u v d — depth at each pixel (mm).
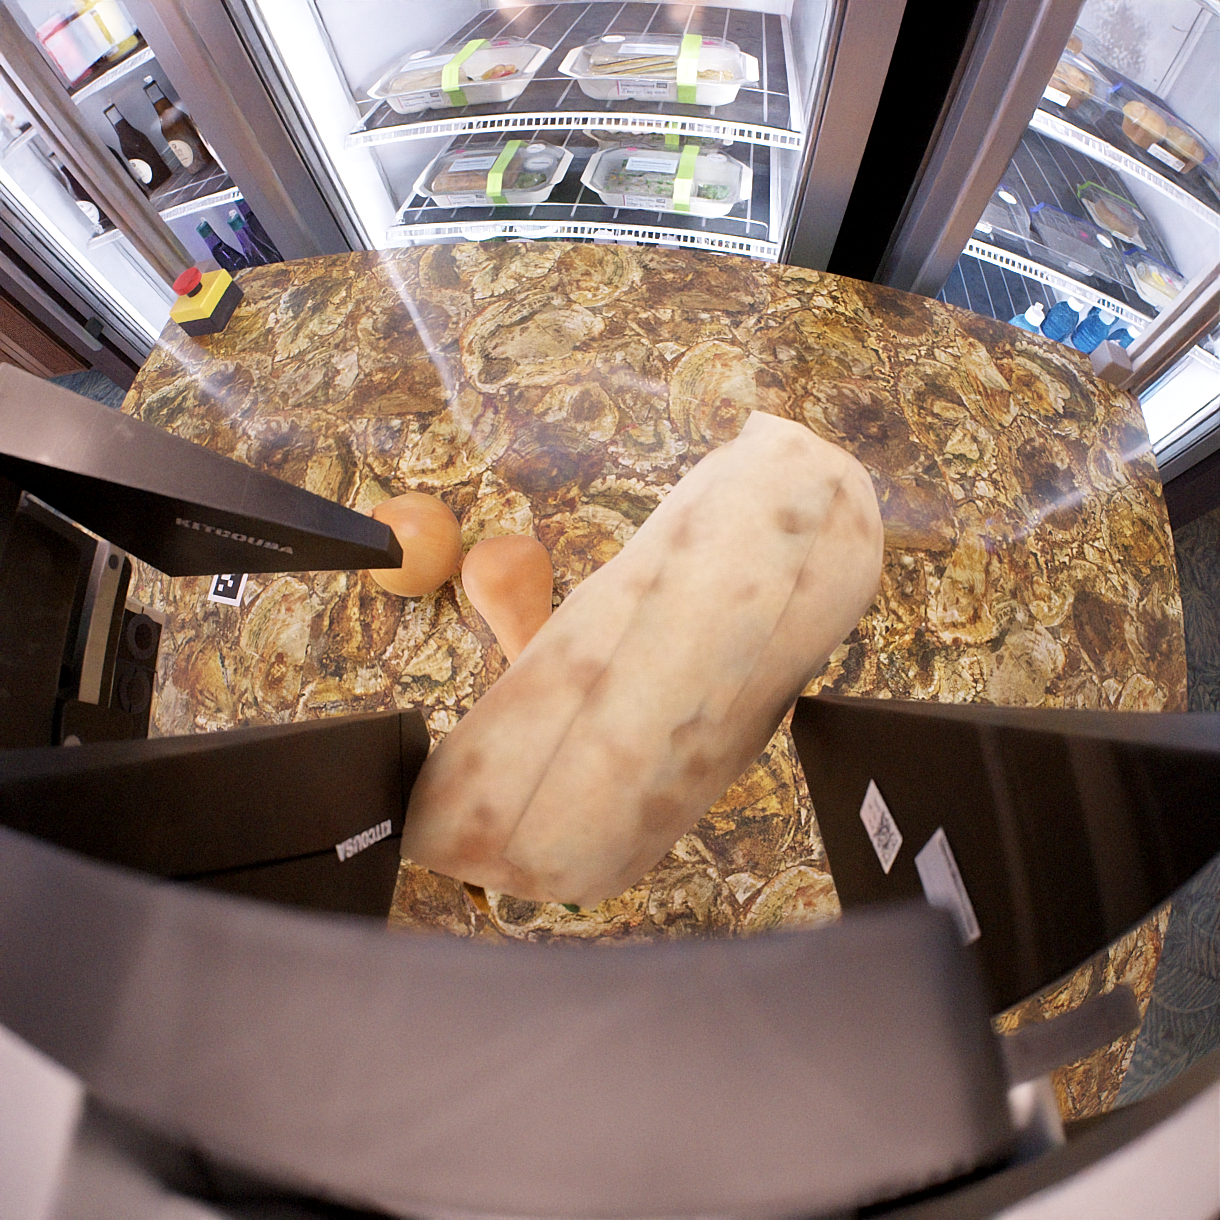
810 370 476
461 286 529
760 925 362
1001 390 464
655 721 95
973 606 412
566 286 518
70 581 89
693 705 98
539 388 485
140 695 139
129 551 105
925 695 397
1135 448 441
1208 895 976
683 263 519
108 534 95
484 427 478
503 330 507
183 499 85
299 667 432
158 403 531
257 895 50
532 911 375
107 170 354
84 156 309
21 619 74
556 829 91
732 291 506
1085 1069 286
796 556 103
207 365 537
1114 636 394
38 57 173
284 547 110
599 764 93
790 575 102
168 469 84
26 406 63
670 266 519
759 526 102
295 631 441
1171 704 371
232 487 93
